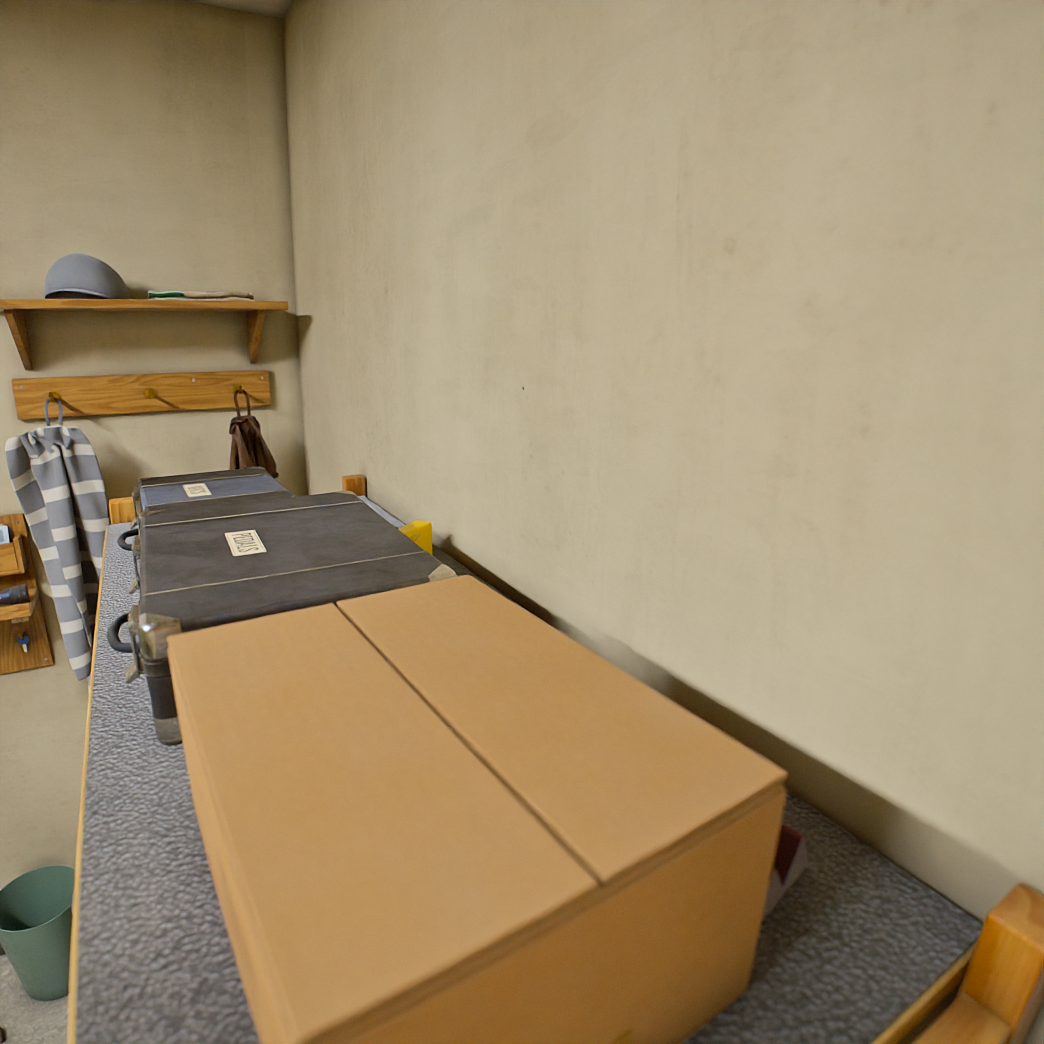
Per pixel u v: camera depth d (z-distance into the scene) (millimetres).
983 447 370
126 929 376
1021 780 370
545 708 363
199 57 1548
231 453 1717
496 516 918
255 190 1693
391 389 1223
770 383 497
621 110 596
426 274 1023
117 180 1530
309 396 1801
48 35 1382
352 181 1279
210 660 406
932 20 357
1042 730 358
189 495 1018
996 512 368
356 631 451
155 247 1609
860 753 466
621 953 265
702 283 542
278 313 1802
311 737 332
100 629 768
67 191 1483
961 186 360
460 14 830
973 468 377
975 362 368
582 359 700
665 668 645
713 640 583
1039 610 354
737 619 556
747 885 313
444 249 956
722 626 572
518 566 881
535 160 727
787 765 526
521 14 712
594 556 727
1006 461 360
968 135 352
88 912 386
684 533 599
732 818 289
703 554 582
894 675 436
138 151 1536
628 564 676
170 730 549
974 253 360
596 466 703
